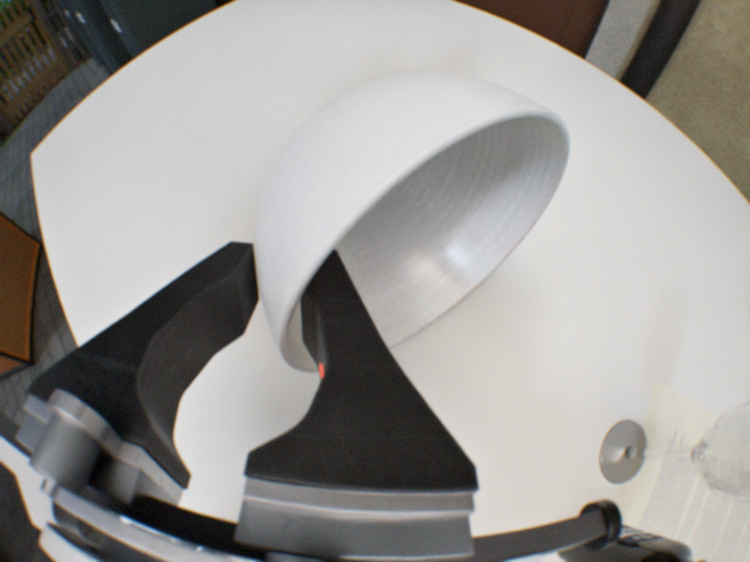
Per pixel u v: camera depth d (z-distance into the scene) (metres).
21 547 0.457
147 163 0.321
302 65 0.386
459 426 0.217
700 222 0.294
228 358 0.236
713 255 0.275
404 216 0.199
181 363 0.081
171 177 0.309
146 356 0.063
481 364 0.235
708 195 0.316
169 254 0.271
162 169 0.315
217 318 0.094
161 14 0.877
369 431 0.058
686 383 0.217
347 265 0.192
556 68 0.404
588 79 0.400
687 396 0.212
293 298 0.082
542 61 0.409
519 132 0.132
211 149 0.323
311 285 0.093
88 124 0.375
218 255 0.101
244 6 0.514
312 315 0.091
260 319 0.248
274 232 0.089
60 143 0.366
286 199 0.086
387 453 0.054
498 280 0.261
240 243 0.108
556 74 0.395
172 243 0.276
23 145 1.540
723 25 0.294
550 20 0.883
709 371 0.219
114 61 1.202
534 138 0.128
